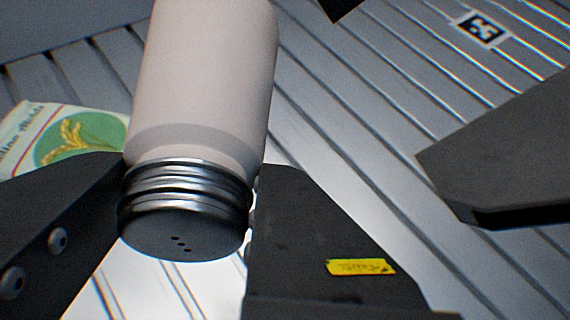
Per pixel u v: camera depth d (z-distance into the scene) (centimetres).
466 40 59.2
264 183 10.9
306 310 5.4
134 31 54.6
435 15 62.6
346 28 59.1
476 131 6.7
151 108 11.1
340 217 9.5
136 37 55.3
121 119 36.6
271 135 45.4
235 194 10.6
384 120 47.8
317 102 48.7
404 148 45.4
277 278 7.0
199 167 10.3
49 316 8.3
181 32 12.7
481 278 36.5
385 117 48.1
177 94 11.1
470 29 61.0
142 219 9.6
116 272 34.2
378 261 7.8
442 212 40.5
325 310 5.5
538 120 6.2
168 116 10.7
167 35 12.9
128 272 34.3
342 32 57.9
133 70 49.5
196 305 34.2
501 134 6.5
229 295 33.8
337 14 12.3
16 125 36.6
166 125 10.6
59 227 8.4
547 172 6.0
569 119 6.0
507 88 53.9
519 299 35.6
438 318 5.6
